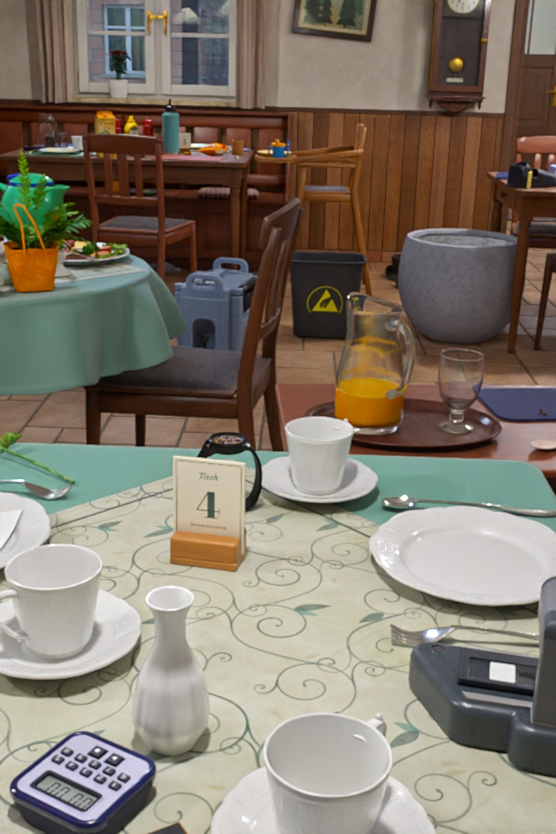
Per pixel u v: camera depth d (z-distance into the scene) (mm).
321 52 6250
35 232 2129
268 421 2847
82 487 1183
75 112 6373
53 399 3806
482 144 6398
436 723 771
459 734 743
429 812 679
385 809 661
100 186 6562
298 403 1647
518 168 4349
